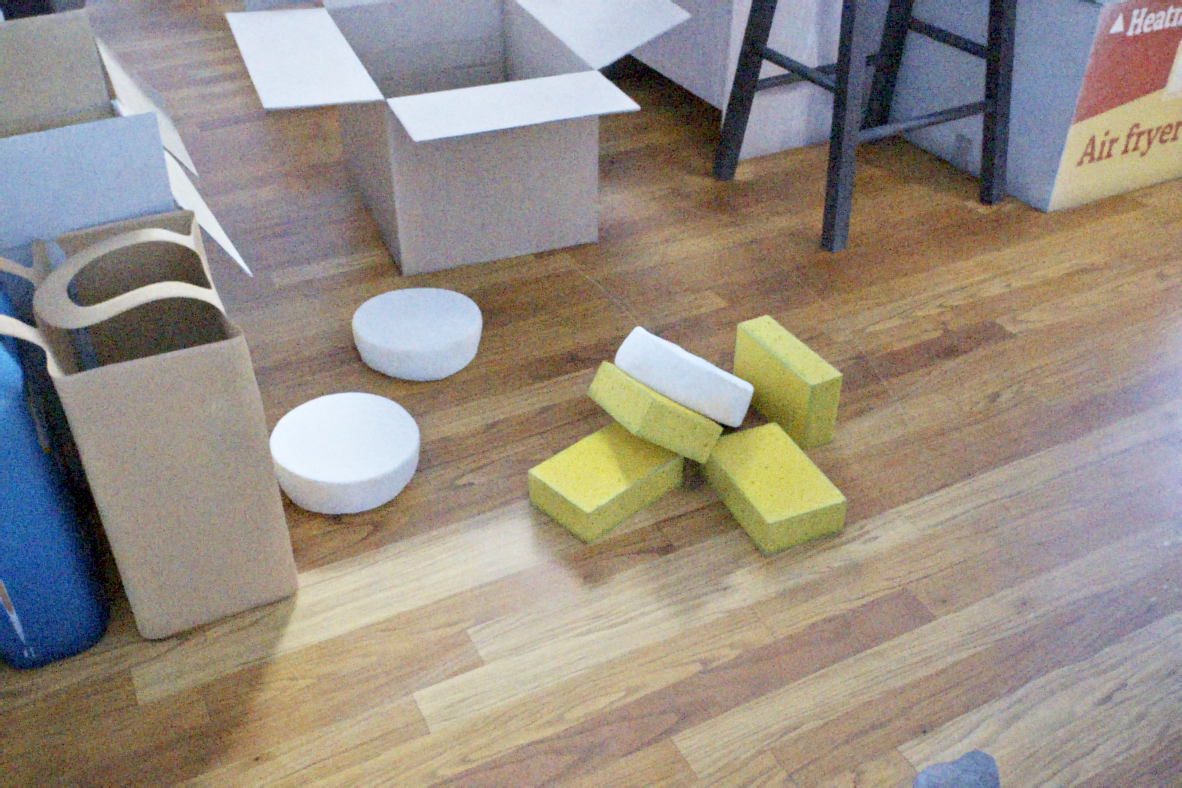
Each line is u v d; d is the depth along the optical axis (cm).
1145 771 109.1
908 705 115.7
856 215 207.2
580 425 155.0
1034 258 193.5
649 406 135.1
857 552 134.2
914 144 233.6
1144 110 203.8
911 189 216.1
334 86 173.7
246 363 109.6
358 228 203.7
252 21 199.1
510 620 125.5
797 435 149.7
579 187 191.2
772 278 188.2
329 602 127.9
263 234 201.9
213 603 123.8
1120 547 134.8
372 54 216.4
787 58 194.9
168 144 175.3
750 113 222.4
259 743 112.2
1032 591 128.9
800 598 128.1
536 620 125.5
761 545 133.9
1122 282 186.6
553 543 135.7
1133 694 116.7
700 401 141.9
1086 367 166.2
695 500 142.1
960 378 163.9
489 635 123.7
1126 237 199.7
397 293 173.1
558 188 189.8
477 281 187.7
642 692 117.2
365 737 112.7
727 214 207.7
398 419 146.7
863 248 196.7
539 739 112.4
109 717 114.8
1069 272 189.5
